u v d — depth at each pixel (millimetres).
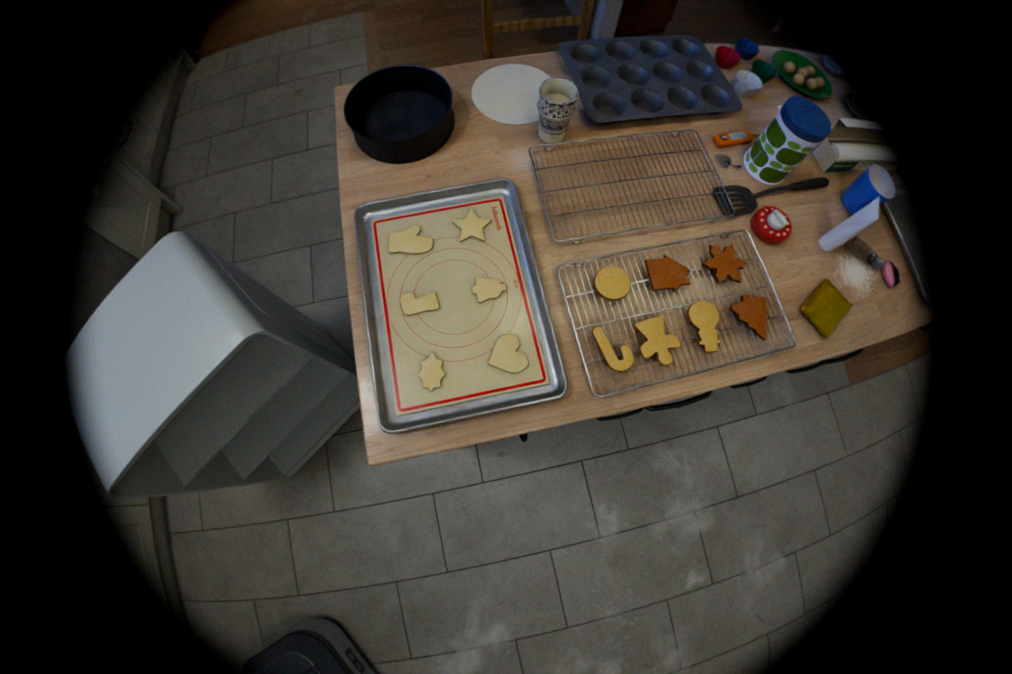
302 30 2222
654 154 791
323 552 1390
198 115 2020
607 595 1355
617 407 659
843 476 1466
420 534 1416
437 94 850
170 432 945
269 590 1342
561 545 1408
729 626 1309
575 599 1352
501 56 2119
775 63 898
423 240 735
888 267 730
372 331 681
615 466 1490
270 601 1330
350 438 1515
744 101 870
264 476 1294
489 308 703
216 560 1366
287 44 2182
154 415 678
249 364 1001
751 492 1458
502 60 893
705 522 1427
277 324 905
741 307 684
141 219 1526
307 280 1708
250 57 2158
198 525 1402
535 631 1319
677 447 1511
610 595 1355
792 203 784
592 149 814
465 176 791
